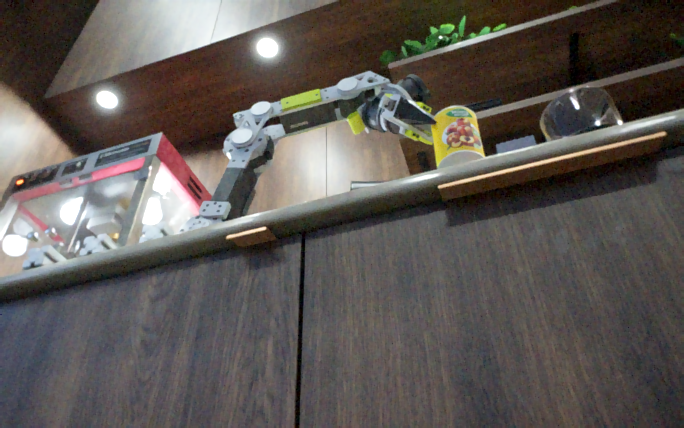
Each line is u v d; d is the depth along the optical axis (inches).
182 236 22.85
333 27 68.20
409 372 16.54
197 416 18.02
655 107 47.98
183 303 21.53
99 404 19.70
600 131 19.00
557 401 14.62
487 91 60.78
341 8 66.25
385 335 17.63
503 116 48.41
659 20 54.42
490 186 19.93
